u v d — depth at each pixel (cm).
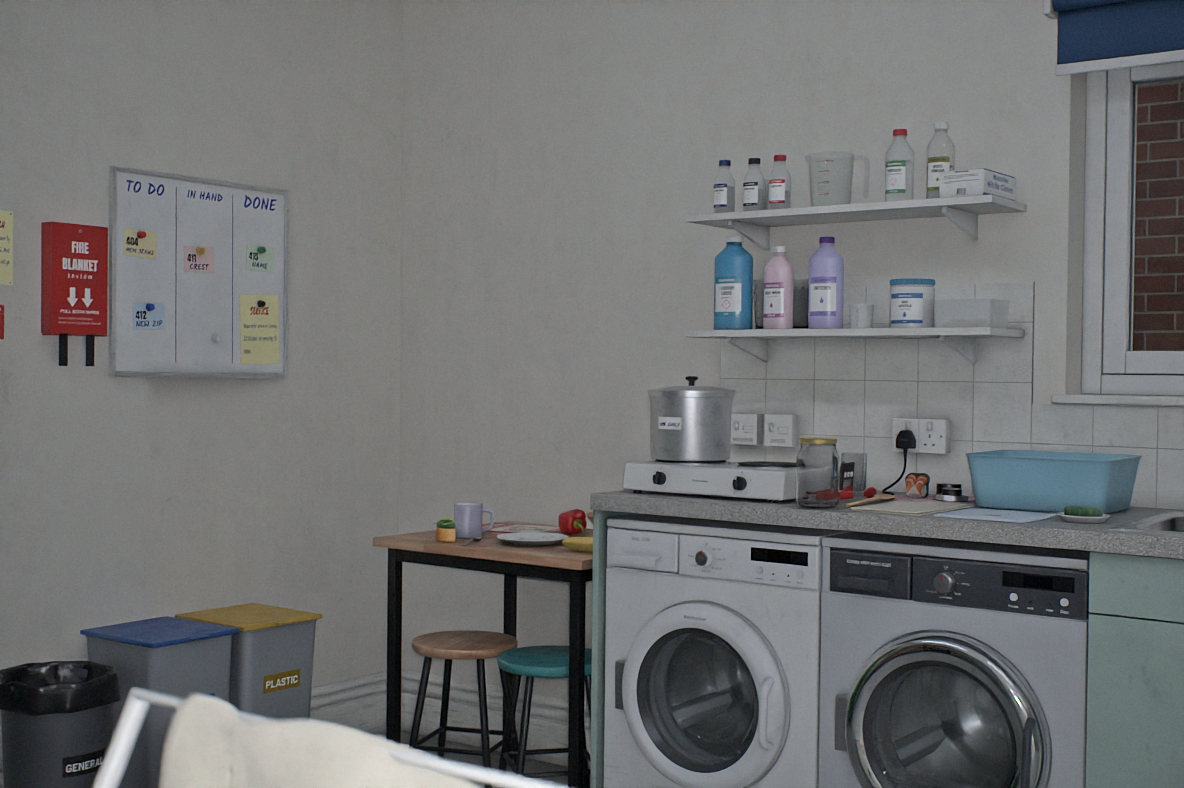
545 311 439.0
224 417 417.5
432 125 466.8
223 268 414.6
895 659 302.2
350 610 460.2
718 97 401.2
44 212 369.0
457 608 461.8
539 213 440.2
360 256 460.7
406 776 81.5
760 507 323.0
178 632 372.2
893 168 350.7
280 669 392.0
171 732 91.9
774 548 324.5
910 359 366.3
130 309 389.3
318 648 449.3
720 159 400.9
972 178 333.5
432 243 467.2
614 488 423.9
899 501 329.8
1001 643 293.2
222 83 414.5
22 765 339.7
